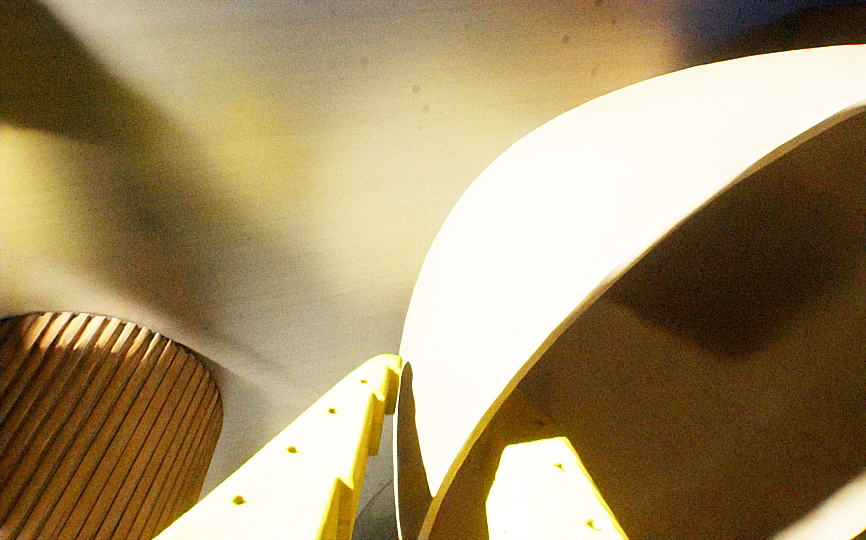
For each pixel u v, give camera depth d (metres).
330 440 0.064
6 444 0.120
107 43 0.125
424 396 0.080
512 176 0.094
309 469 0.058
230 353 0.186
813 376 0.171
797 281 0.171
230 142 0.146
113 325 0.161
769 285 0.179
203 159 0.147
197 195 0.152
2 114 0.126
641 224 0.057
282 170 0.156
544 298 0.062
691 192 0.055
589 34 0.161
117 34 0.124
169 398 0.159
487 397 0.063
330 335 0.196
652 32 0.168
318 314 0.189
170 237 0.156
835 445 0.163
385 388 0.079
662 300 0.208
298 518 0.051
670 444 0.194
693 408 0.196
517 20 0.152
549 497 0.060
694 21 0.170
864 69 0.059
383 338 0.205
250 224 0.162
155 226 0.153
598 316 0.220
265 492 0.054
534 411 0.078
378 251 0.182
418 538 0.074
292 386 0.204
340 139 0.156
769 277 0.178
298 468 0.058
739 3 0.171
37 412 0.128
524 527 0.056
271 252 0.169
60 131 0.132
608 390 0.210
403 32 0.144
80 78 0.127
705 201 0.055
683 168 0.059
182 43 0.129
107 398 0.142
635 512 0.181
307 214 0.166
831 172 0.140
